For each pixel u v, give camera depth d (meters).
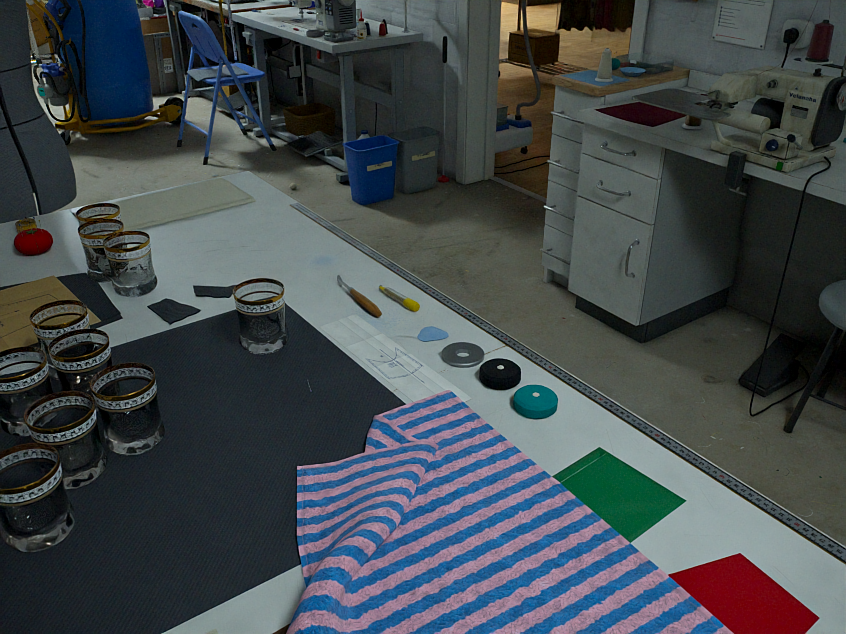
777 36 2.745
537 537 0.886
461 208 4.133
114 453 1.018
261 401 1.115
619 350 2.935
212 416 1.085
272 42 5.356
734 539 0.889
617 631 0.777
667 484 0.967
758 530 0.901
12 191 1.881
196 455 1.014
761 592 0.824
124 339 1.262
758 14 2.774
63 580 0.838
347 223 3.964
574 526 0.900
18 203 1.900
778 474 2.342
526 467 0.988
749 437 2.492
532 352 1.225
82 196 4.288
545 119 5.543
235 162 4.767
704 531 0.899
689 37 3.025
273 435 1.049
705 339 3.001
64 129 5.001
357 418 1.080
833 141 2.299
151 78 6.074
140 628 0.785
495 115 4.362
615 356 2.899
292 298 1.379
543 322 3.113
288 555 0.867
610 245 2.887
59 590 0.827
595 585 0.827
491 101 4.291
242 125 5.215
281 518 0.916
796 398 2.672
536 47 6.287
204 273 1.463
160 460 1.006
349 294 1.391
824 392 2.651
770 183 2.894
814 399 2.667
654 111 2.766
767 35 2.773
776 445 2.458
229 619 0.796
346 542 0.805
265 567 0.852
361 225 3.942
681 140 2.482
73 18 4.804
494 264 3.560
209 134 4.674
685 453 1.016
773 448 2.445
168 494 0.952
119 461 1.004
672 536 0.893
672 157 2.624
